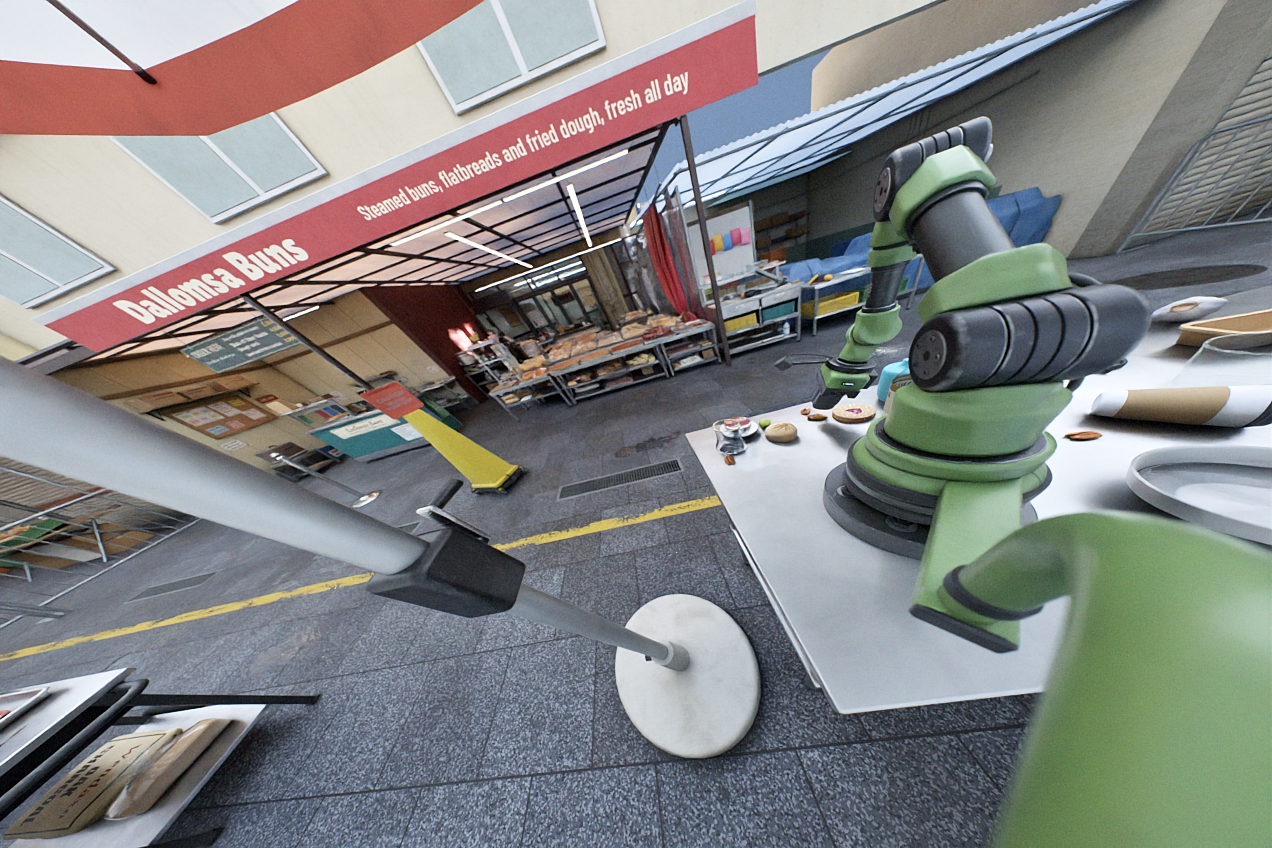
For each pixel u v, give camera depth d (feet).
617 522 5.329
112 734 4.457
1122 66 8.244
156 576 9.400
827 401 1.672
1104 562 0.184
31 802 3.872
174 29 1.674
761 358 10.912
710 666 2.808
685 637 3.083
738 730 2.423
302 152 7.202
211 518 0.558
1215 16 6.945
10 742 1.898
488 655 3.821
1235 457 0.884
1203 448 0.903
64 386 0.448
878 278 1.116
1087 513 0.260
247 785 3.300
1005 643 0.476
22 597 11.468
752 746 2.449
